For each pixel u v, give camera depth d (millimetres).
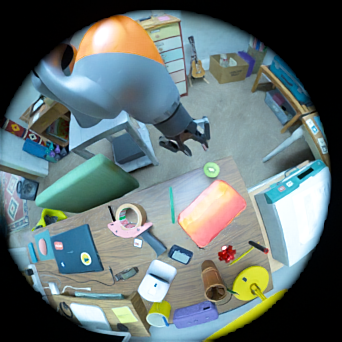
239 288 375
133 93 172
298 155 1069
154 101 199
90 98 142
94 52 113
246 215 453
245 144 1223
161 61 170
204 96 1424
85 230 542
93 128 677
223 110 1343
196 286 429
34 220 1570
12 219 1736
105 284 489
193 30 937
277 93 1148
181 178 530
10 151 1061
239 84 1379
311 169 404
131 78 149
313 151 514
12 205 1803
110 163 460
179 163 1313
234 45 1146
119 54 122
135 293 436
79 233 545
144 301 447
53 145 1401
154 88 182
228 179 494
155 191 539
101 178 481
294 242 350
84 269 504
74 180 424
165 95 199
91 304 385
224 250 423
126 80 148
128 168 1251
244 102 1316
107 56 119
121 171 533
